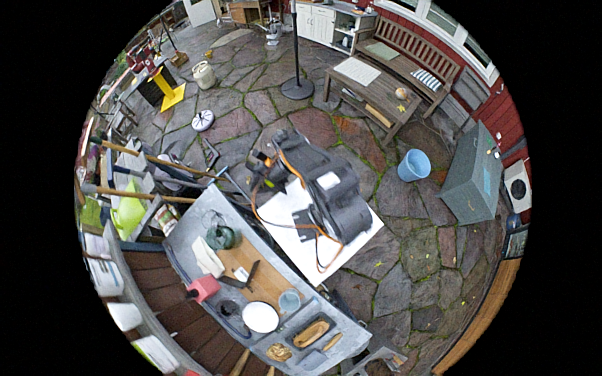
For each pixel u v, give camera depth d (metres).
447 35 0.820
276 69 2.036
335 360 0.522
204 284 0.539
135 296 0.215
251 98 1.886
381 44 1.647
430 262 1.355
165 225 1.277
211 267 0.612
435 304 1.214
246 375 0.363
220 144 1.716
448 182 1.413
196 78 1.734
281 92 1.898
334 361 0.520
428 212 1.494
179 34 3.308
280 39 2.327
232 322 0.582
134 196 0.436
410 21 1.084
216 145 1.714
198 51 2.426
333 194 0.249
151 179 0.552
